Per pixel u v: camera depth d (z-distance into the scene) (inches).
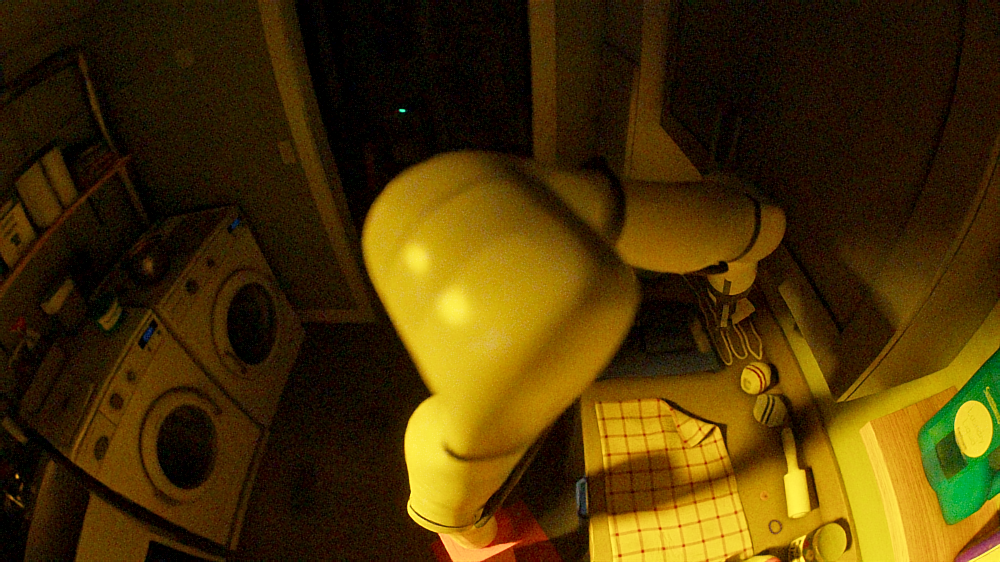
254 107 54.74
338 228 71.66
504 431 6.01
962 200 5.98
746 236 11.26
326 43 103.51
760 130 19.20
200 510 44.41
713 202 9.74
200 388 51.77
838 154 12.97
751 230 11.31
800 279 16.60
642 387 34.58
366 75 137.17
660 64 35.09
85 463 24.67
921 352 10.69
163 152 58.91
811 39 12.77
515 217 5.10
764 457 27.17
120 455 31.47
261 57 48.81
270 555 48.66
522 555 50.70
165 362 44.43
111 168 46.64
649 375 34.71
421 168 5.98
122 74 45.38
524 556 50.55
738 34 19.55
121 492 29.40
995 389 5.56
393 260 5.63
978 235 6.13
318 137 61.18
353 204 134.36
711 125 26.30
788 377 30.95
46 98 31.00
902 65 7.57
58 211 34.36
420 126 140.72
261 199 67.78
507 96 146.57
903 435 10.66
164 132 55.88
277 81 51.39
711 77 24.83
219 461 51.06
